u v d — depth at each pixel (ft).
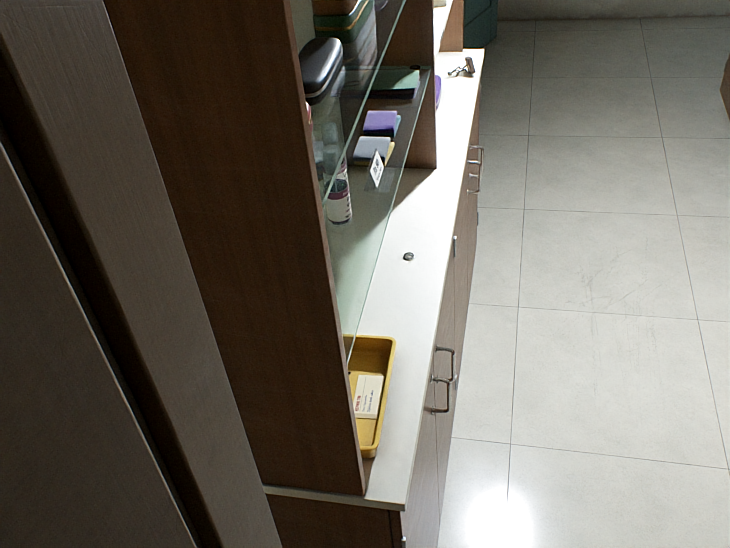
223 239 2.653
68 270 0.942
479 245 9.483
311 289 2.736
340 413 3.225
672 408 7.282
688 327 8.073
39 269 0.689
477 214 8.763
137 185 1.020
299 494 3.742
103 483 0.836
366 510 3.740
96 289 0.977
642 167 10.456
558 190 10.232
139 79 2.266
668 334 8.022
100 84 0.918
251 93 2.218
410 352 4.364
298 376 3.108
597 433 7.139
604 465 6.866
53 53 0.826
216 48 2.140
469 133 6.212
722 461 6.791
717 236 9.175
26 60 0.783
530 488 6.754
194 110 2.301
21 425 0.697
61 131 0.848
